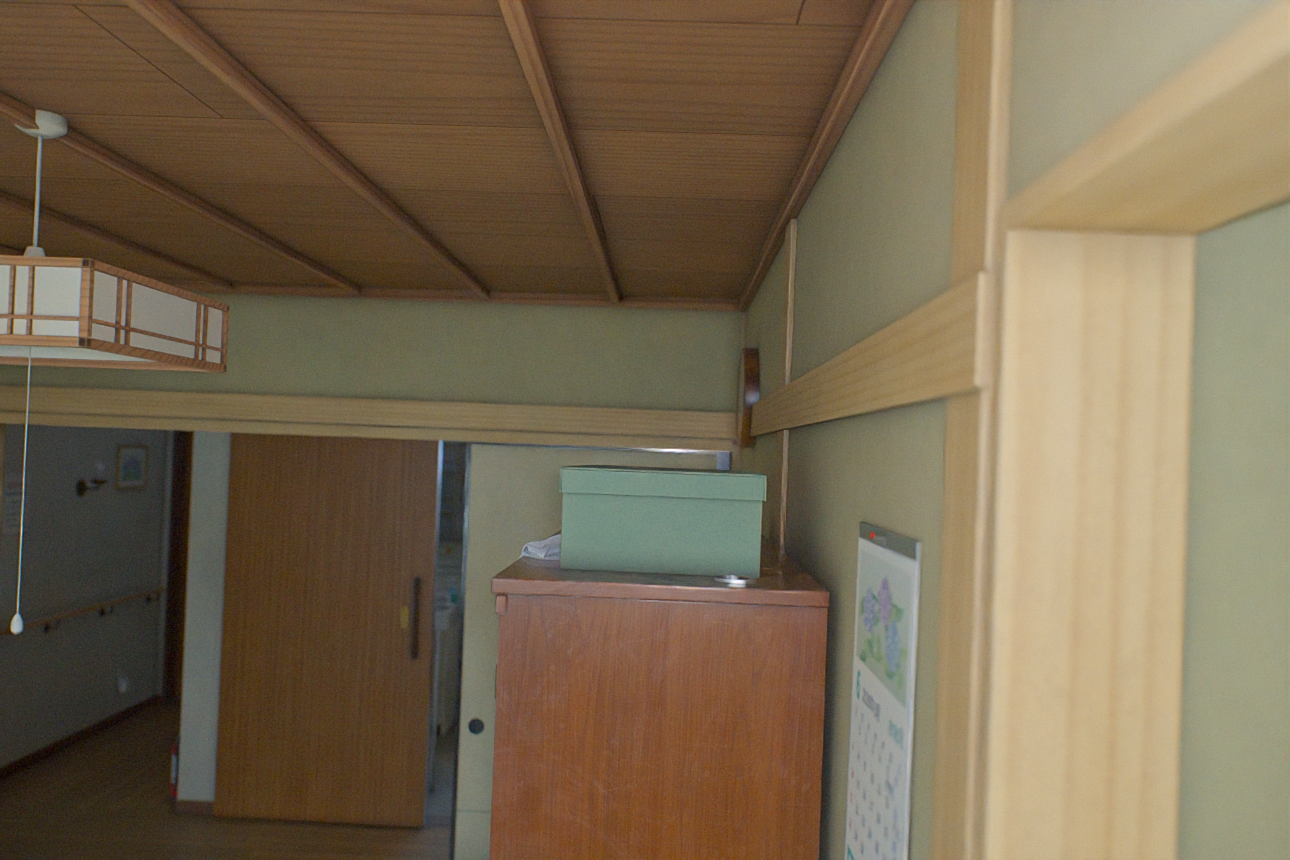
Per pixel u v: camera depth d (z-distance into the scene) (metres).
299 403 3.563
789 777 1.440
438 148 1.862
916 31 1.095
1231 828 0.761
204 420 3.581
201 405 3.572
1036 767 0.736
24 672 5.350
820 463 1.668
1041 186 0.676
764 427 2.490
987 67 0.794
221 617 4.838
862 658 1.229
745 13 1.243
